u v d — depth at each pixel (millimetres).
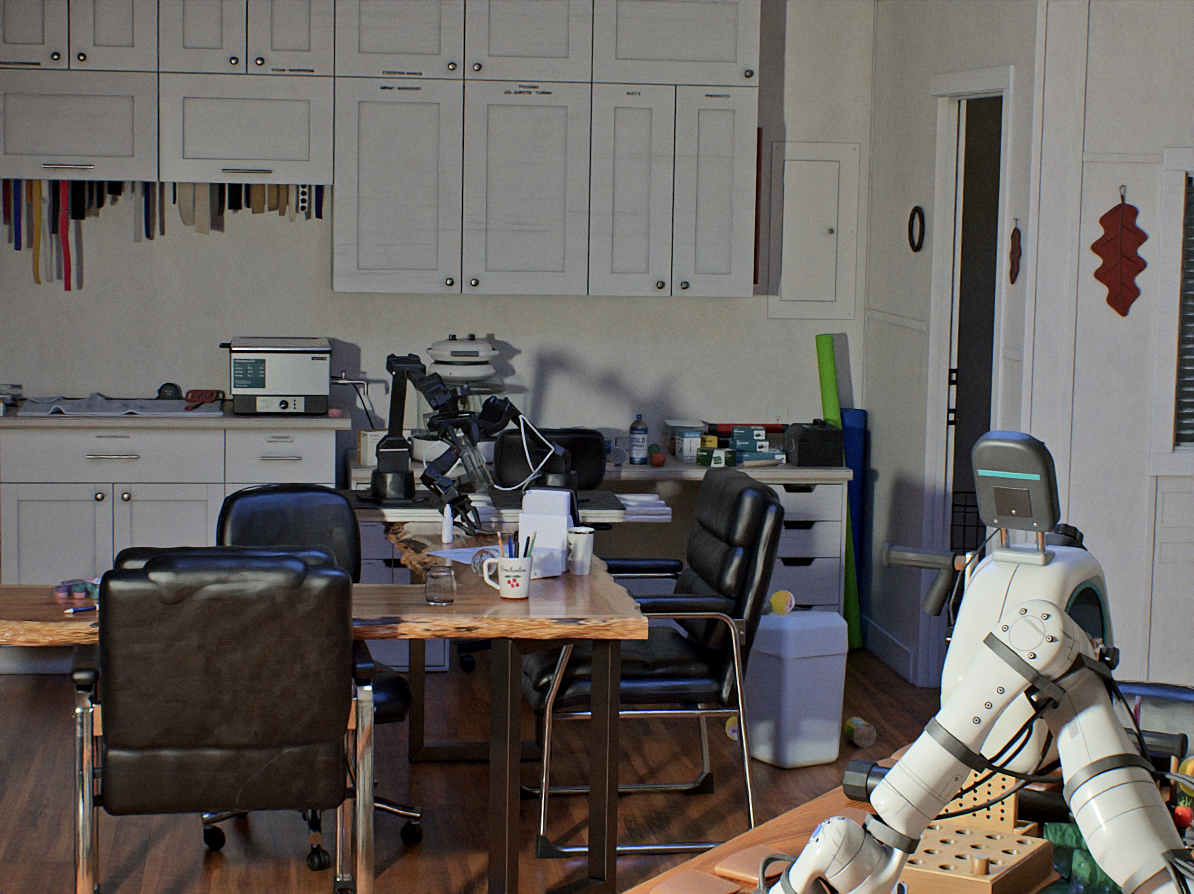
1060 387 7282
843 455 9007
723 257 8698
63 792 6807
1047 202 7209
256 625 5104
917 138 8468
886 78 8895
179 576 5048
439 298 8959
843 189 9120
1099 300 7267
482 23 8474
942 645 8440
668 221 8647
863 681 8516
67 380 8806
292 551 5145
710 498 6568
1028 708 3786
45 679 8288
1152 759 4068
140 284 8802
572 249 8611
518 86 8516
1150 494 7354
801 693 7188
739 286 8711
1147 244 7267
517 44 8507
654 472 8517
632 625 5508
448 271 8559
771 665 7208
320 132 8440
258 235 8840
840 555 8688
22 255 8732
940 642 8437
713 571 6401
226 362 8878
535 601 5689
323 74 8418
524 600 5700
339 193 8474
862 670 8706
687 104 8607
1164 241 7259
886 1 8899
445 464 6734
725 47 8611
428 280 8553
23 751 7271
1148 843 2458
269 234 8846
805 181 9092
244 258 8843
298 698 5174
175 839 6355
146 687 5104
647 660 6364
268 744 5197
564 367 9055
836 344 9190
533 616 5497
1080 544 4036
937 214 8257
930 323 8298
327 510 6564
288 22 8389
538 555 5995
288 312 8888
